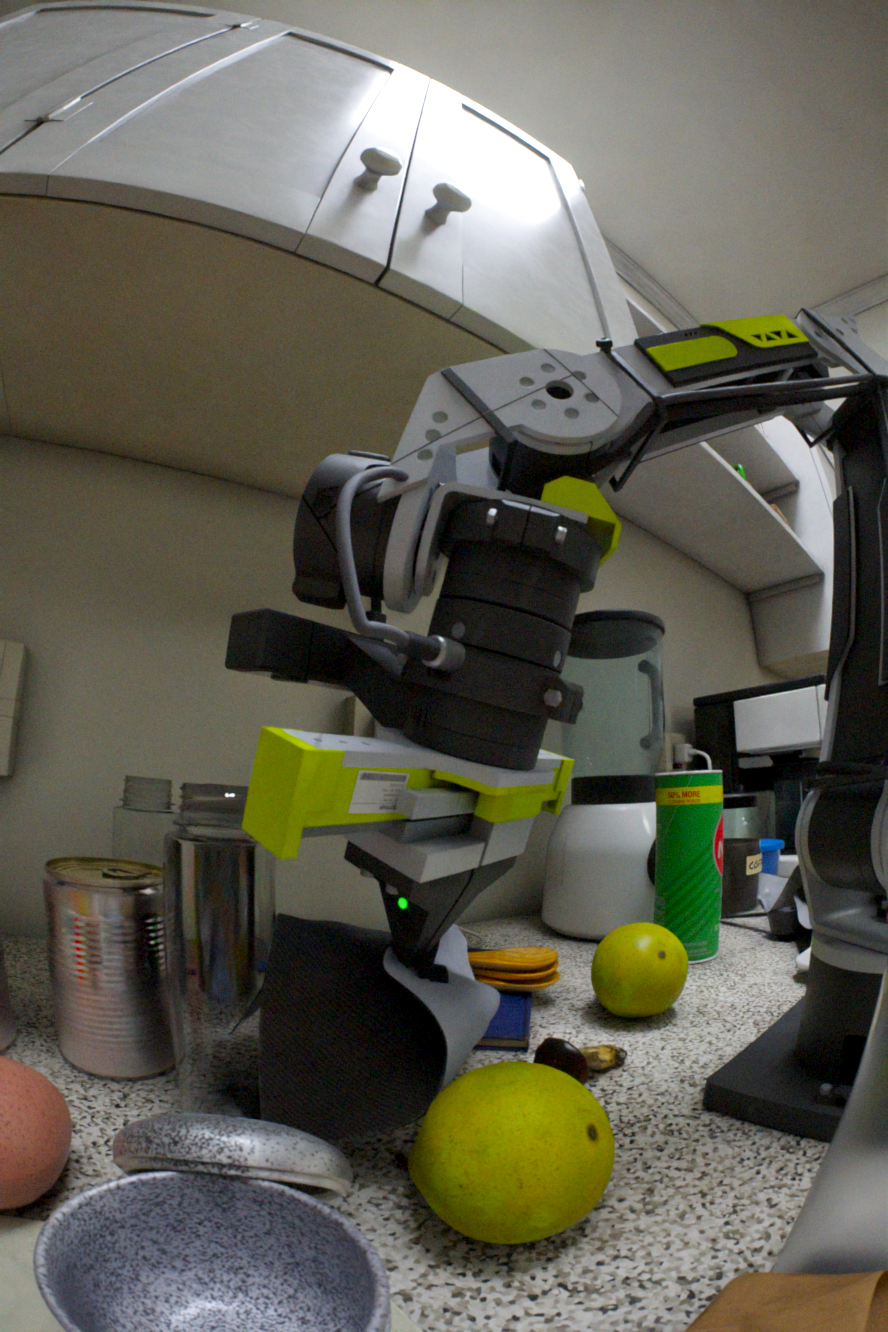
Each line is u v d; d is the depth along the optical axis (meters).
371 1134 0.134
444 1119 0.117
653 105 0.719
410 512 0.182
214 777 0.457
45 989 0.236
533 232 0.419
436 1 0.447
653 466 0.769
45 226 0.169
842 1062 0.149
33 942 0.308
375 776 0.154
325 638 0.231
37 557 0.383
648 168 0.953
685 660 0.982
